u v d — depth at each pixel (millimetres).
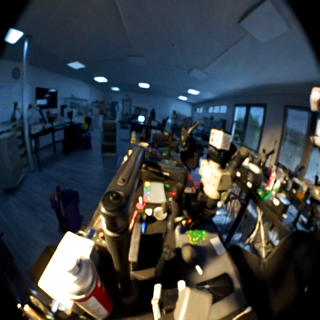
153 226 450
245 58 1413
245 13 610
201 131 6511
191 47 1875
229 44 1319
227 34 1127
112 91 8104
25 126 1156
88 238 298
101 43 1892
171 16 1172
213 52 1767
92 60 2678
